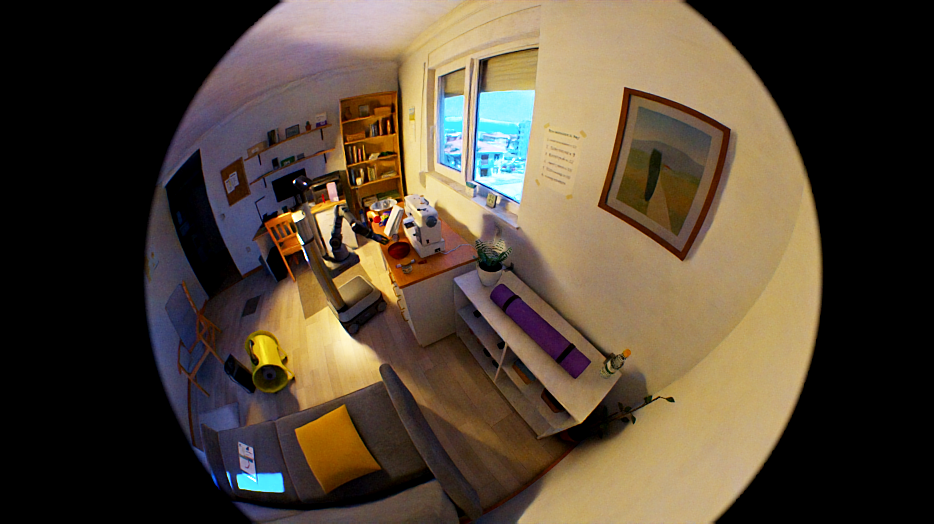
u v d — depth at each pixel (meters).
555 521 0.316
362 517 0.278
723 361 0.317
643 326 0.725
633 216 0.629
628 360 0.828
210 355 0.833
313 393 1.146
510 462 0.997
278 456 0.437
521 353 0.952
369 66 1.544
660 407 0.543
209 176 0.766
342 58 1.055
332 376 1.302
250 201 1.560
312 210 1.920
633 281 0.724
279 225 1.676
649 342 0.709
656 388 0.693
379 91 1.915
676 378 0.592
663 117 0.367
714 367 0.354
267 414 0.828
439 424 1.180
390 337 1.670
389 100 2.067
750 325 0.245
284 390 1.065
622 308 0.804
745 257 0.283
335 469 0.493
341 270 1.417
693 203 0.412
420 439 0.665
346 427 0.689
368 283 1.792
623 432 0.655
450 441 1.095
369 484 0.539
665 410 0.485
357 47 0.927
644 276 0.674
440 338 1.703
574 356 0.826
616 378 0.833
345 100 1.634
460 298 1.450
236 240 1.604
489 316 1.111
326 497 0.390
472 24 0.695
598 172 0.692
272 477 0.295
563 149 0.774
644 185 0.546
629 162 0.557
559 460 0.952
